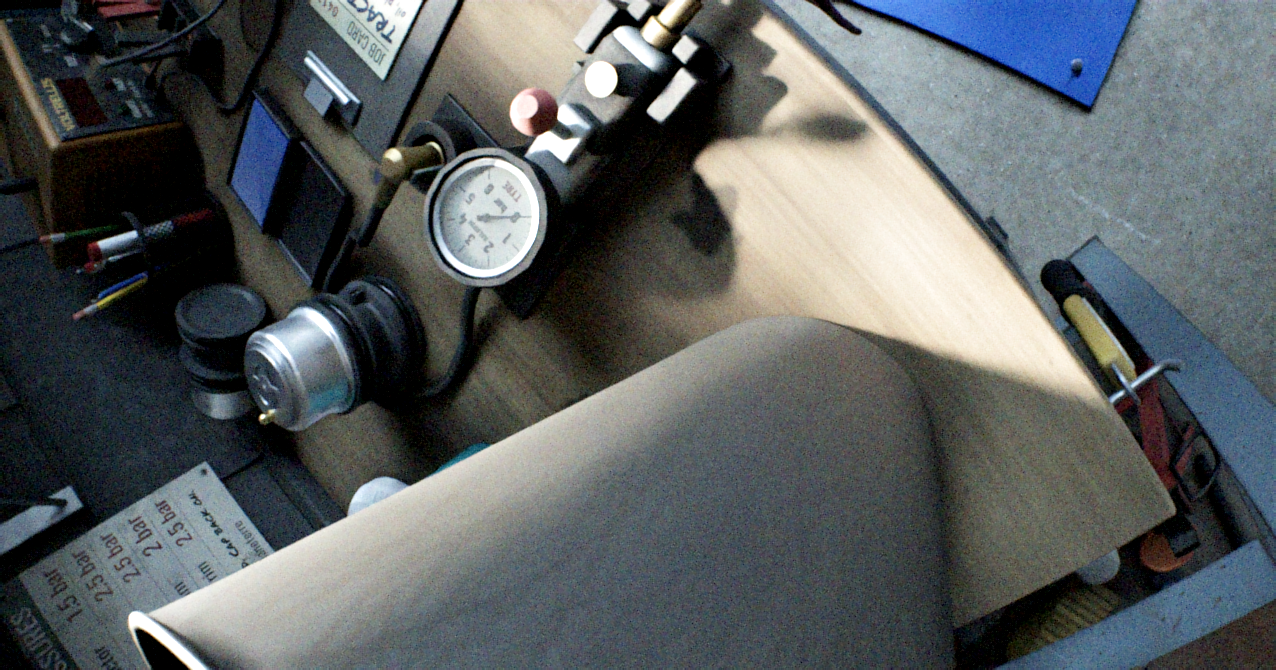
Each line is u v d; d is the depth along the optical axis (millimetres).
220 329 487
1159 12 686
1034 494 305
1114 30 720
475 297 391
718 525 146
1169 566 719
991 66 837
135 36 386
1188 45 684
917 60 884
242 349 502
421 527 127
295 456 634
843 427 216
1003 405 296
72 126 391
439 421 485
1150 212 805
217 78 458
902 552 179
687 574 128
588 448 168
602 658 102
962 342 294
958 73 864
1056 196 868
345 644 90
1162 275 829
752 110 295
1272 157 678
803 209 304
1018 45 795
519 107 243
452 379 446
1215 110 700
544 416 432
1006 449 304
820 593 140
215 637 86
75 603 390
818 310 321
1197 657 261
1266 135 672
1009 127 862
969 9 806
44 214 427
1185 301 824
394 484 537
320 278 486
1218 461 574
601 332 384
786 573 140
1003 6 781
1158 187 786
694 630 115
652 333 369
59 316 509
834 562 153
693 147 315
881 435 229
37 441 437
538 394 426
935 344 301
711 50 284
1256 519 694
